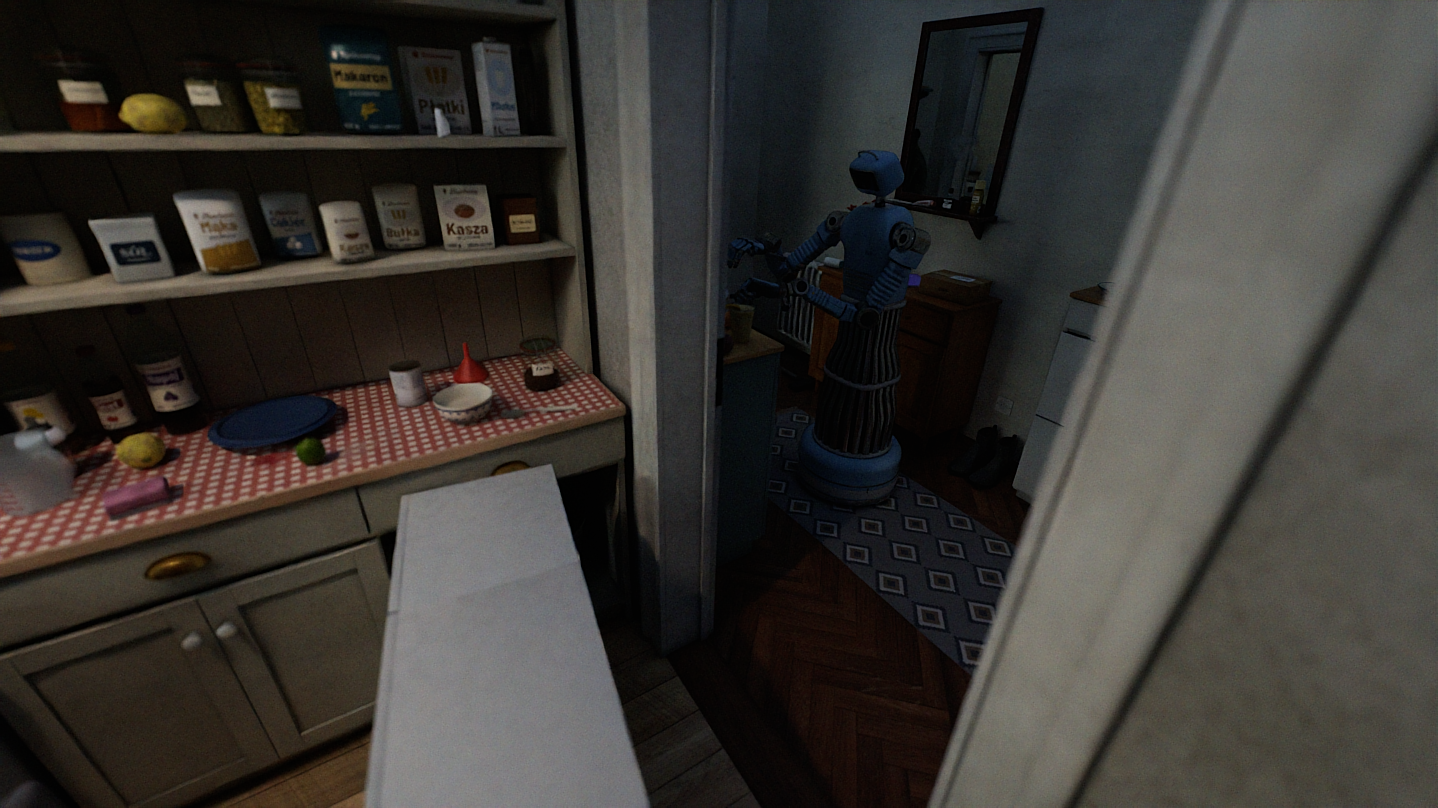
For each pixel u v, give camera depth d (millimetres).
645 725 1629
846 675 1792
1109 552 550
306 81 1326
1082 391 535
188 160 1272
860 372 2345
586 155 1490
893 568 2213
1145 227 465
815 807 1443
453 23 1431
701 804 1447
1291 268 390
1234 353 428
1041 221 2510
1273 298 401
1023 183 2540
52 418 1231
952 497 2646
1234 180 416
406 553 1166
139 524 1081
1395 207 358
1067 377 2299
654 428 1453
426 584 1091
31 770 1168
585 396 1608
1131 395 505
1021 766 697
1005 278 2707
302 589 1305
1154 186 454
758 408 1959
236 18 1226
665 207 1215
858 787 1494
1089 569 571
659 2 1047
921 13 2774
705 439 1532
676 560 1680
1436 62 322
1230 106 408
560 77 1387
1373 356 387
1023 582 636
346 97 1236
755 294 2048
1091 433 536
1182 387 470
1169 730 555
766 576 2165
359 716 1512
